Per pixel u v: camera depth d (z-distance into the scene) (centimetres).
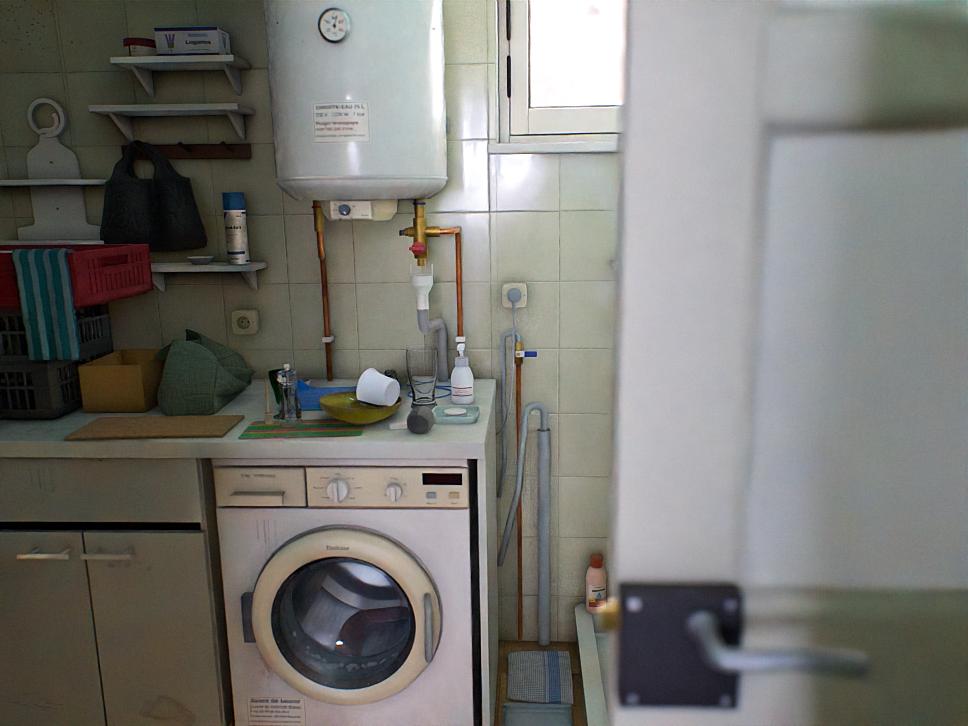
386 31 168.5
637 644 65.0
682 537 65.4
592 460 230.5
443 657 182.3
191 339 205.6
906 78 57.0
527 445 230.7
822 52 56.9
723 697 65.7
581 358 224.1
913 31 56.3
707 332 61.6
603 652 227.5
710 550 65.5
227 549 179.6
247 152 215.7
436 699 184.8
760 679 67.9
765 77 57.4
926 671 67.0
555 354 224.3
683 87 57.7
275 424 182.8
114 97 216.1
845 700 67.9
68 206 222.1
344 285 223.5
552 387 226.4
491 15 205.7
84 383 194.7
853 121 58.3
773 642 67.1
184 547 178.7
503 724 204.0
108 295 189.8
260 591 176.4
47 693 189.0
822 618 66.4
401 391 213.2
